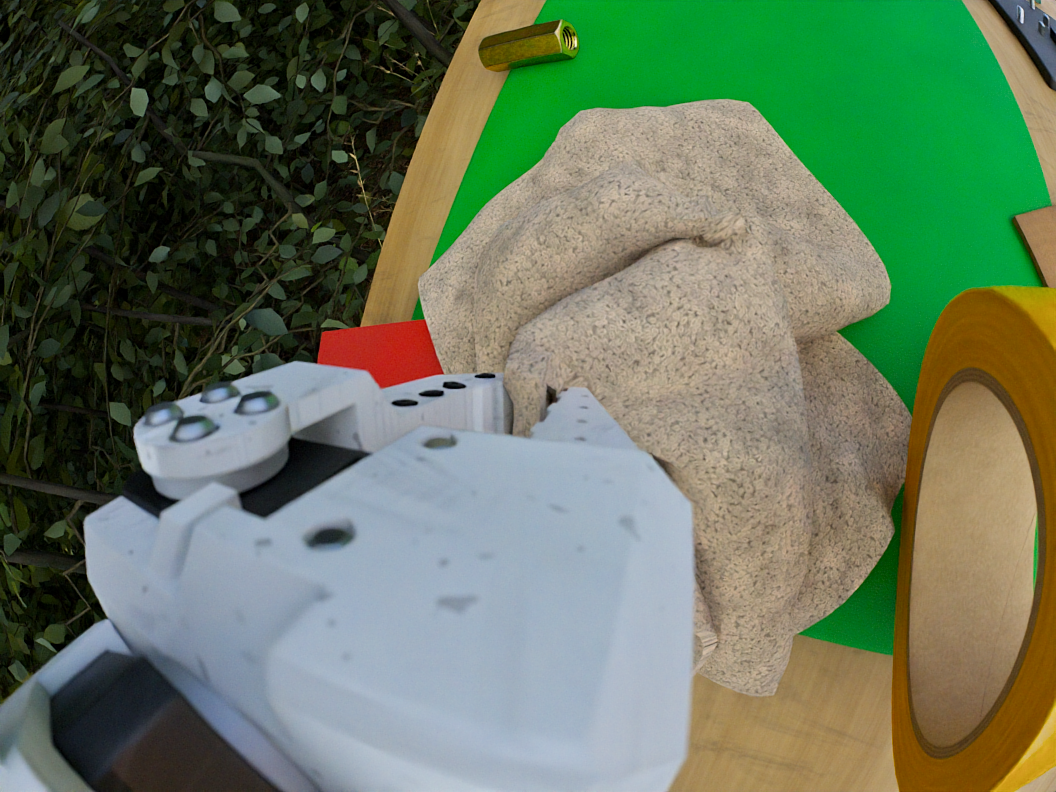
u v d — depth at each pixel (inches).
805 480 3.94
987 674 2.26
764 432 3.91
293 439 2.42
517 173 8.21
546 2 9.19
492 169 8.54
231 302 36.98
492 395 4.26
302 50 27.05
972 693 2.19
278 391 2.27
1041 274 3.42
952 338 2.76
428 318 7.36
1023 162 3.52
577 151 6.67
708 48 6.78
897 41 4.82
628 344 4.19
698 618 4.01
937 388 3.24
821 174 5.56
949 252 4.45
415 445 2.03
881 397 4.68
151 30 26.81
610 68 7.73
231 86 22.84
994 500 3.23
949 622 3.11
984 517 3.30
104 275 42.60
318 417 2.32
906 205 4.84
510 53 8.28
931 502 3.67
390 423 2.96
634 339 4.17
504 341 5.57
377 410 2.82
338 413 2.70
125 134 14.75
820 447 4.75
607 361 4.26
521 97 8.66
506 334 5.53
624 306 4.19
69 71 6.58
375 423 2.80
